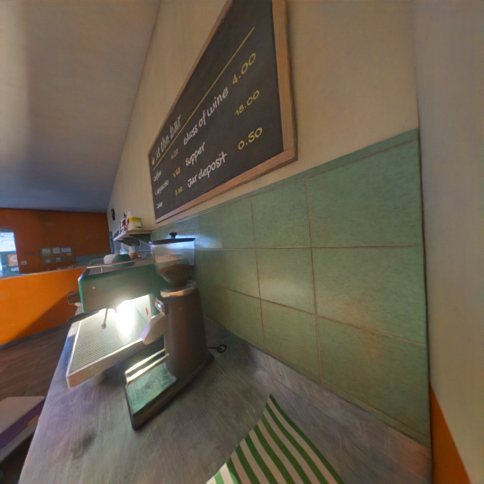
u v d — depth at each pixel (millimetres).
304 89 372
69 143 1960
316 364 407
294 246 420
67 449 365
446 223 185
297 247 414
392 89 269
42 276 2436
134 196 1891
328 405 389
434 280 228
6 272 4936
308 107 370
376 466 299
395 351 292
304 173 382
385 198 282
